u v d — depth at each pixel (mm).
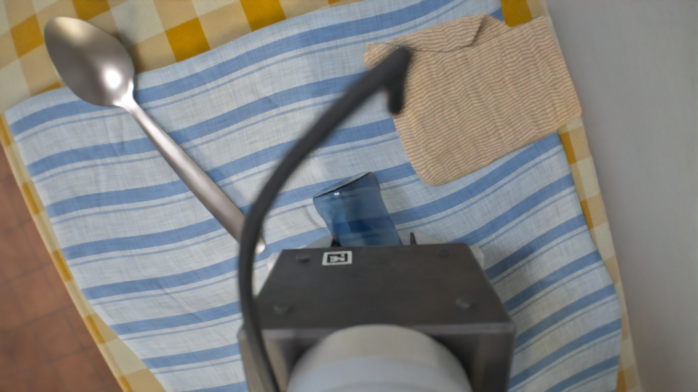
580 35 364
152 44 221
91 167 228
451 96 228
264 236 244
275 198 74
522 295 263
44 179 227
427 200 248
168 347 250
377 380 91
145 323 246
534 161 248
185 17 220
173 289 245
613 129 373
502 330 114
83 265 237
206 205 235
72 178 228
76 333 1134
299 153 64
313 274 153
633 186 375
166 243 240
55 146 224
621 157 377
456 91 229
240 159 235
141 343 248
